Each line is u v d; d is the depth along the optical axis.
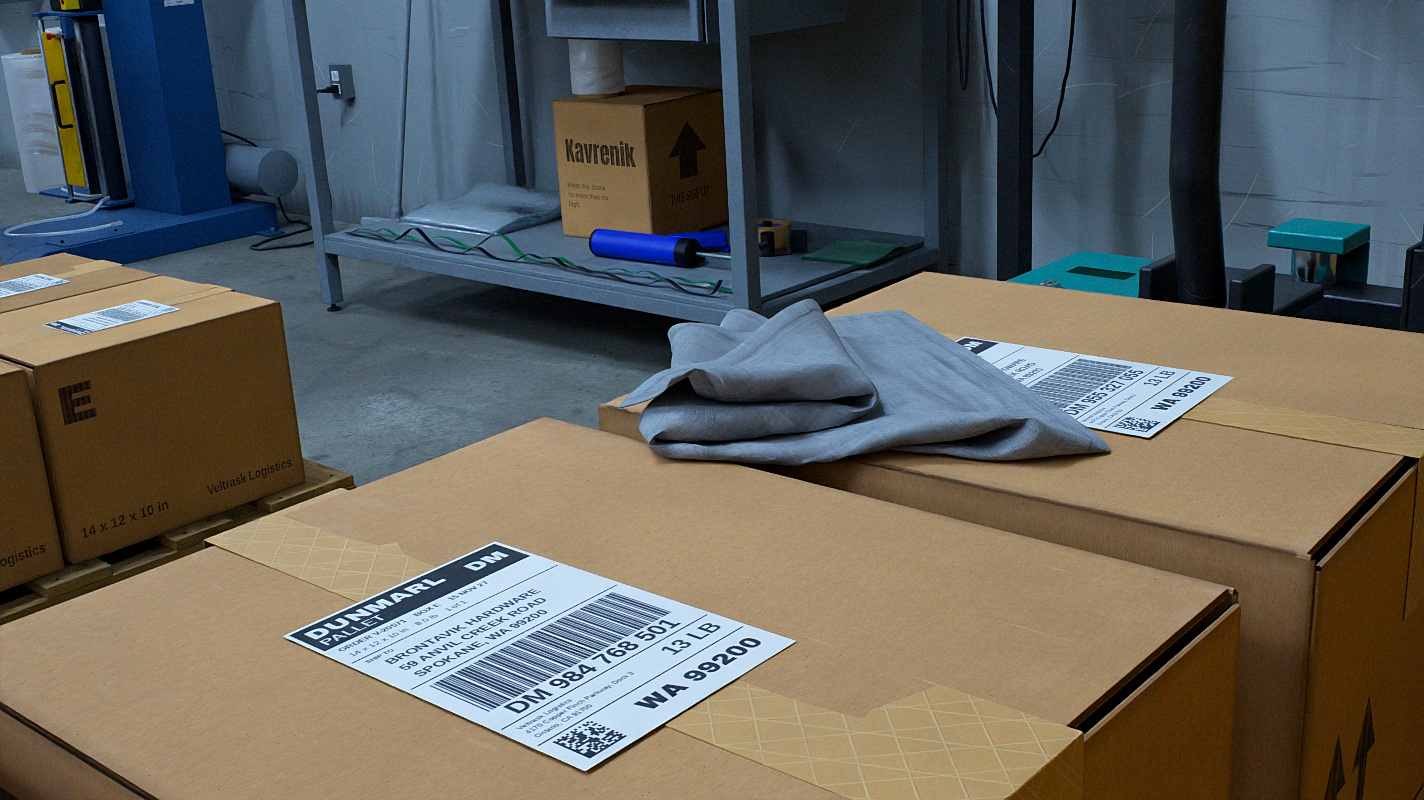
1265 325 0.863
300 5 3.792
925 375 0.804
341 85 4.874
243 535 0.656
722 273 3.336
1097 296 0.940
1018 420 0.682
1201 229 1.376
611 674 0.522
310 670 0.538
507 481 0.699
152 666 0.547
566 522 0.650
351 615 0.576
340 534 0.651
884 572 0.587
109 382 2.026
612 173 3.631
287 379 2.227
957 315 0.916
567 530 0.641
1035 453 0.681
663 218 3.629
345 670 0.537
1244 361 0.804
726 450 0.707
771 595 0.573
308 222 5.112
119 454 2.054
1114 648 0.521
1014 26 2.905
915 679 0.509
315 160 3.899
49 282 2.386
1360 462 0.666
